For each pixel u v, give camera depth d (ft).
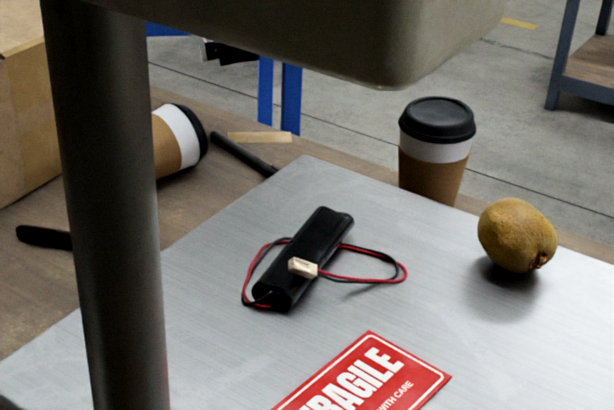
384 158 8.625
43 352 1.620
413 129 2.315
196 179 2.679
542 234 1.816
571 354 1.669
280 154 2.836
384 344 1.667
